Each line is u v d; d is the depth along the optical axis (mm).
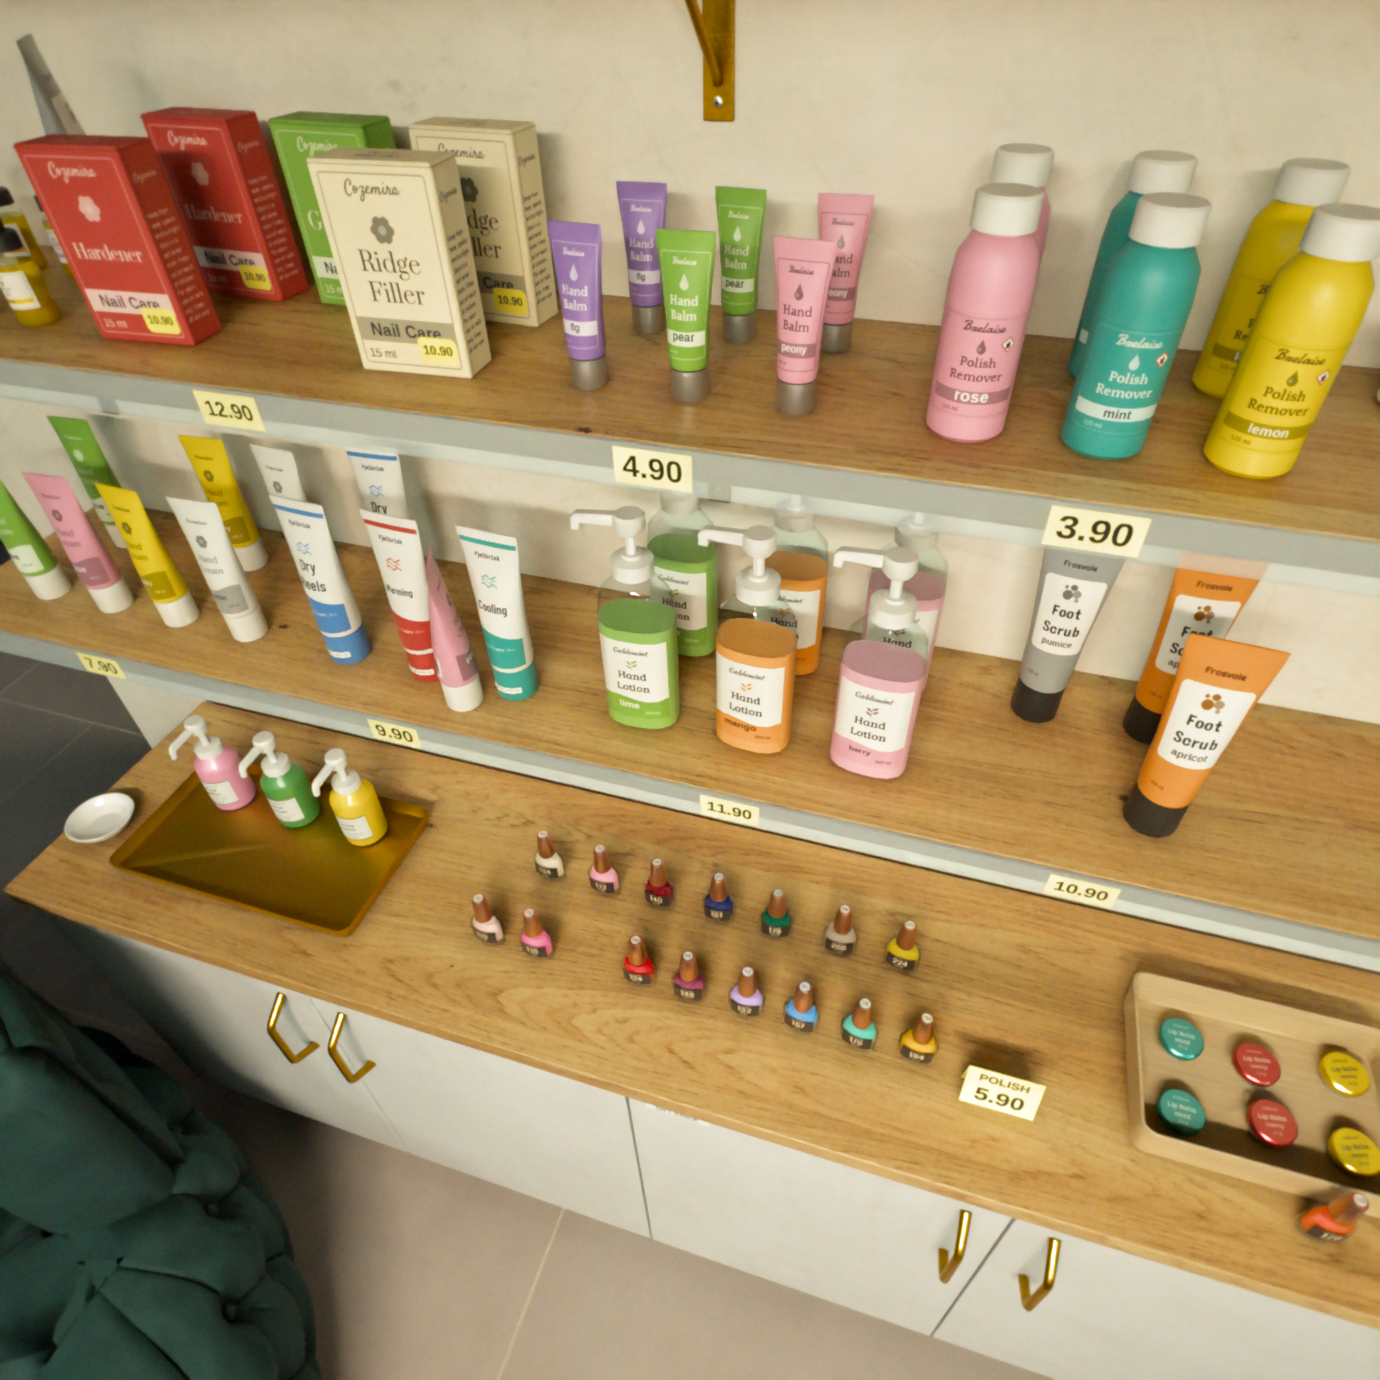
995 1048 883
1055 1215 770
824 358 605
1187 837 667
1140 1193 782
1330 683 745
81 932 1095
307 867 1056
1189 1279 793
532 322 655
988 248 442
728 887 1032
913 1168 800
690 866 1055
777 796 703
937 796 701
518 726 767
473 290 571
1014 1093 820
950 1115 835
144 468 1013
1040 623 706
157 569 834
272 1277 1095
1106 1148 811
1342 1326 764
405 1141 1283
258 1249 1041
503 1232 1313
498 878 1046
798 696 791
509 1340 1213
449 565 955
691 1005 922
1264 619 725
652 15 577
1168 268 423
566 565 917
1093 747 739
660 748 745
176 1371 886
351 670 826
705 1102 847
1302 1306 734
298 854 1071
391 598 758
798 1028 888
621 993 933
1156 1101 838
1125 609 758
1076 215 579
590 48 600
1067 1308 931
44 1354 884
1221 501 457
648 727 755
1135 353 448
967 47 539
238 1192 1091
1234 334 524
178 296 618
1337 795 696
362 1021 997
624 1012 917
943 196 595
